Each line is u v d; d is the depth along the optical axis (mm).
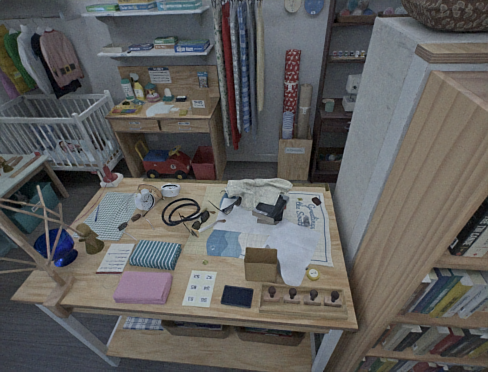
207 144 3078
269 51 2357
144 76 2584
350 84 2190
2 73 2353
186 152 3183
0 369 1589
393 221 704
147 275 971
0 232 2151
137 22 2305
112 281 1006
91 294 969
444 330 787
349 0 1980
